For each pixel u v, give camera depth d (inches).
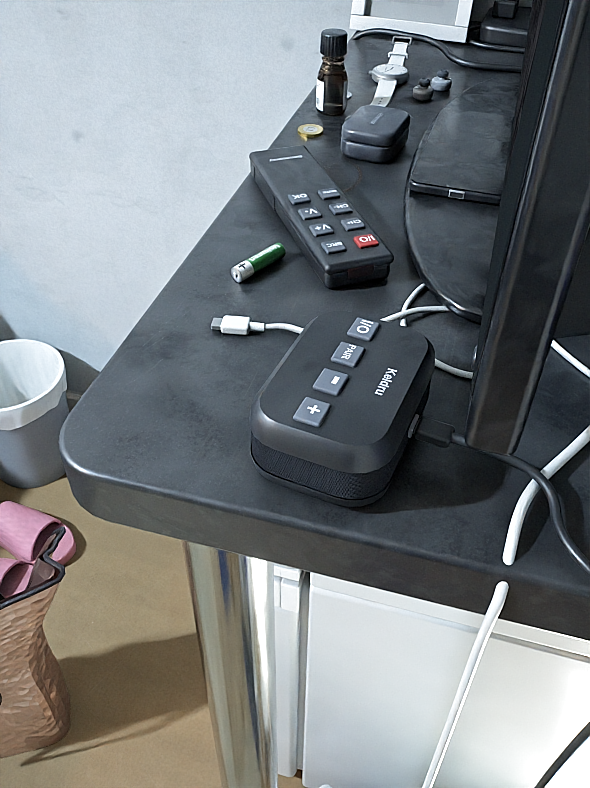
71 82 44.11
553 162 8.25
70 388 63.44
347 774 39.45
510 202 10.64
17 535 53.87
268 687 22.92
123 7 40.23
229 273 18.77
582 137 7.99
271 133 42.67
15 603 34.22
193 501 13.31
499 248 11.25
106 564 54.86
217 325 16.81
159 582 53.75
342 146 23.78
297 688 34.98
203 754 44.73
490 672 28.64
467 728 32.20
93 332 57.99
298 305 17.75
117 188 48.26
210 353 16.34
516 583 12.20
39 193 50.35
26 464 57.94
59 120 46.09
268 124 42.35
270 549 13.58
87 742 45.19
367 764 37.83
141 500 13.71
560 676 27.44
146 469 13.75
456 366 16.09
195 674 48.52
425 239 19.15
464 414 14.95
